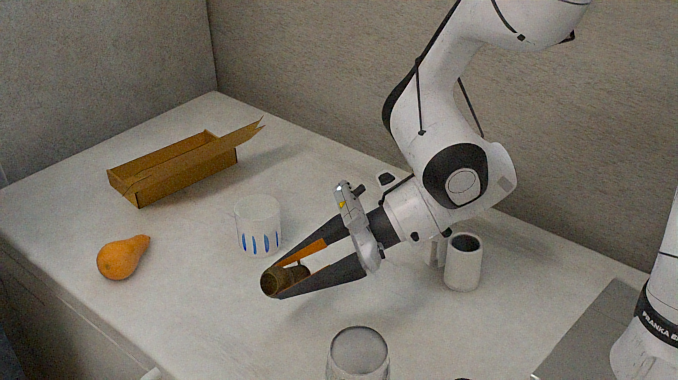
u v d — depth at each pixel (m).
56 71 1.448
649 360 0.858
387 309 1.062
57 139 1.512
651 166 1.134
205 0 1.698
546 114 1.220
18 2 1.329
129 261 1.094
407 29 1.337
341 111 1.578
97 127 1.585
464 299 1.079
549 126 1.228
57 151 1.524
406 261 1.156
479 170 0.823
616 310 1.038
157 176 1.219
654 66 1.053
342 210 0.889
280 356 0.985
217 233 1.225
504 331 1.021
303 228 1.235
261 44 1.654
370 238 0.907
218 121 1.574
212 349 0.997
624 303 1.050
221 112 1.611
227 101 1.658
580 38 1.110
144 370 1.060
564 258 1.159
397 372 0.958
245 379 0.950
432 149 0.817
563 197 1.281
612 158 1.175
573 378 0.931
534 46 0.706
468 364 0.969
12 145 1.432
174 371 0.968
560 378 0.931
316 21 1.492
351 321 1.041
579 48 1.120
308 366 0.969
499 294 1.087
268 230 1.130
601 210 1.239
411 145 0.848
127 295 1.094
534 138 1.261
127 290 1.103
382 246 0.910
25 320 1.449
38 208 1.295
